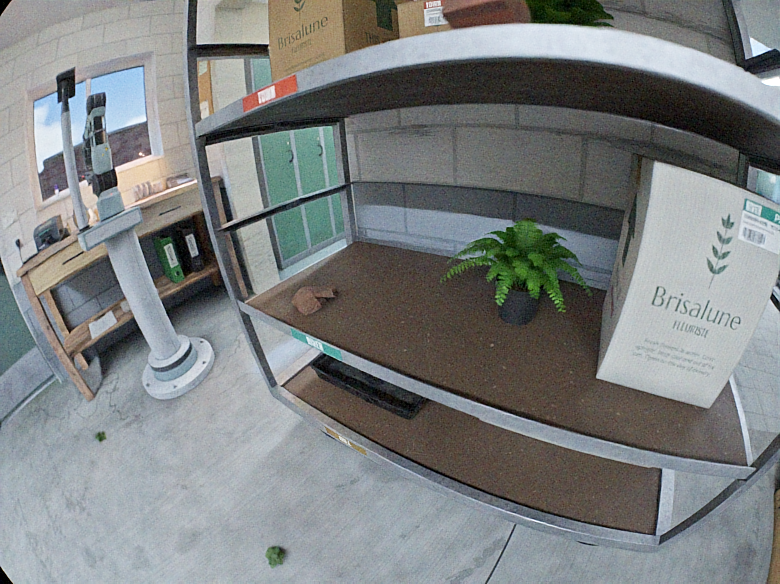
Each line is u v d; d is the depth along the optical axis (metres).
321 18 0.454
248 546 0.629
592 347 0.559
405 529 0.720
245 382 1.298
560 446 0.710
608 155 0.644
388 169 1.051
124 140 3.226
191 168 1.850
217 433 1.024
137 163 1.438
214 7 1.031
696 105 0.197
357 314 0.735
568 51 0.183
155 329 1.153
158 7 0.968
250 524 0.701
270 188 2.096
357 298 0.802
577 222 0.785
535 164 0.776
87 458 0.727
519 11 0.193
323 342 0.614
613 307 0.496
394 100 0.621
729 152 0.403
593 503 0.533
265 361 0.929
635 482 0.541
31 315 0.888
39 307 0.743
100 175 0.783
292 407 0.938
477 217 0.960
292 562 0.605
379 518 0.757
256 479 0.860
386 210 1.142
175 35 1.241
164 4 0.992
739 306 0.264
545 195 0.805
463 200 0.958
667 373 0.387
